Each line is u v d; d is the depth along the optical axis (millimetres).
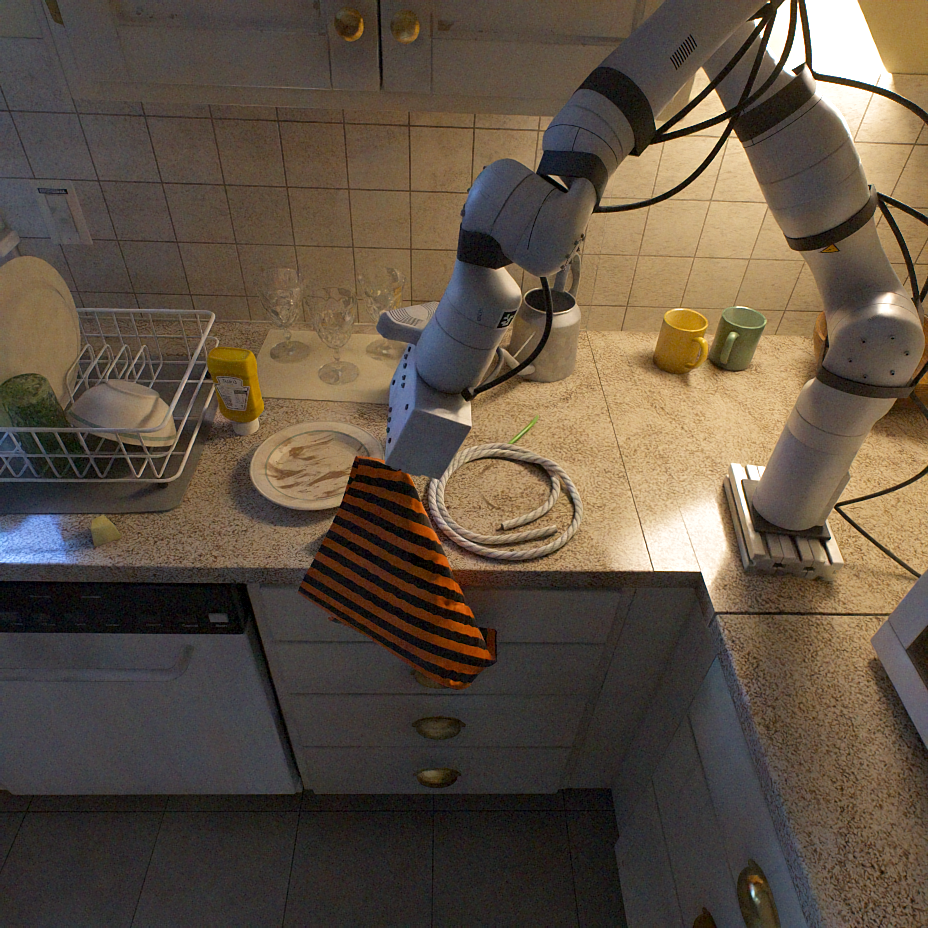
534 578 942
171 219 1226
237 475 1044
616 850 1383
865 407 795
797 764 746
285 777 1383
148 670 1016
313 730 1260
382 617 860
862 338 744
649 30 569
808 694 809
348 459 1073
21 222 1225
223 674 1111
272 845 1494
